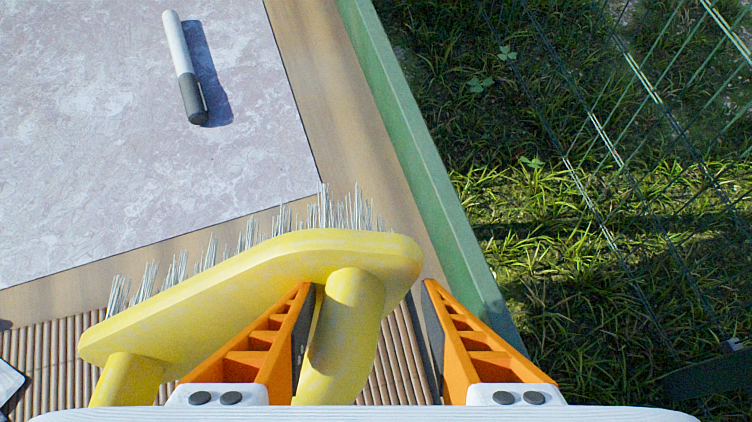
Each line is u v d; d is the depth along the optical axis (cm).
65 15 54.5
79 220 44.7
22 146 47.9
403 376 38.3
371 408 8.9
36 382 38.9
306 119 48.4
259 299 20.3
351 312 18.1
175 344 22.8
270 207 44.7
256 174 46.0
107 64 51.6
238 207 44.8
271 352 12.8
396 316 40.2
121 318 22.1
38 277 42.7
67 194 45.7
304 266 18.8
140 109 49.3
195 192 45.5
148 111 49.2
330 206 21.2
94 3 55.1
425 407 8.9
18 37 53.4
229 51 51.9
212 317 21.2
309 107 49.0
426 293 18.3
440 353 14.6
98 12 54.5
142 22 53.8
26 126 48.9
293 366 14.5
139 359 23.3
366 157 46.6
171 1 54.9
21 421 37.8
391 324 39.9
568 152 135.7
